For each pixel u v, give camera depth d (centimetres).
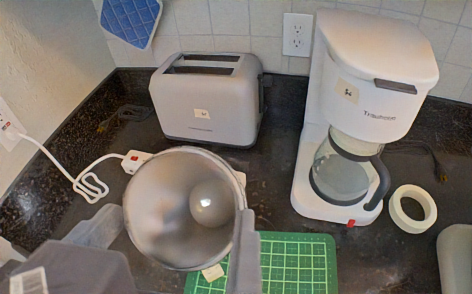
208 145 63.3
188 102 53.7
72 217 50.5
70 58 59.4
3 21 37.9
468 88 50.0
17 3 39.9
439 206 44.1
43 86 52.5
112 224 14.9
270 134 64.2
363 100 27.4
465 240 34.6
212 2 55.9
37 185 52.2
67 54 58.1
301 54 60.3
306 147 54.8
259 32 58.9
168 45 68.3
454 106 53.6
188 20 61.0
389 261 38.4
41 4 46.0
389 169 52.8
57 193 55.5
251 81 50.3
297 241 43.7
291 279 38.8
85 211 51.5
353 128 30.9
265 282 39.0
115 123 73.1
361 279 37.1
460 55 45.3
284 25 55.9
